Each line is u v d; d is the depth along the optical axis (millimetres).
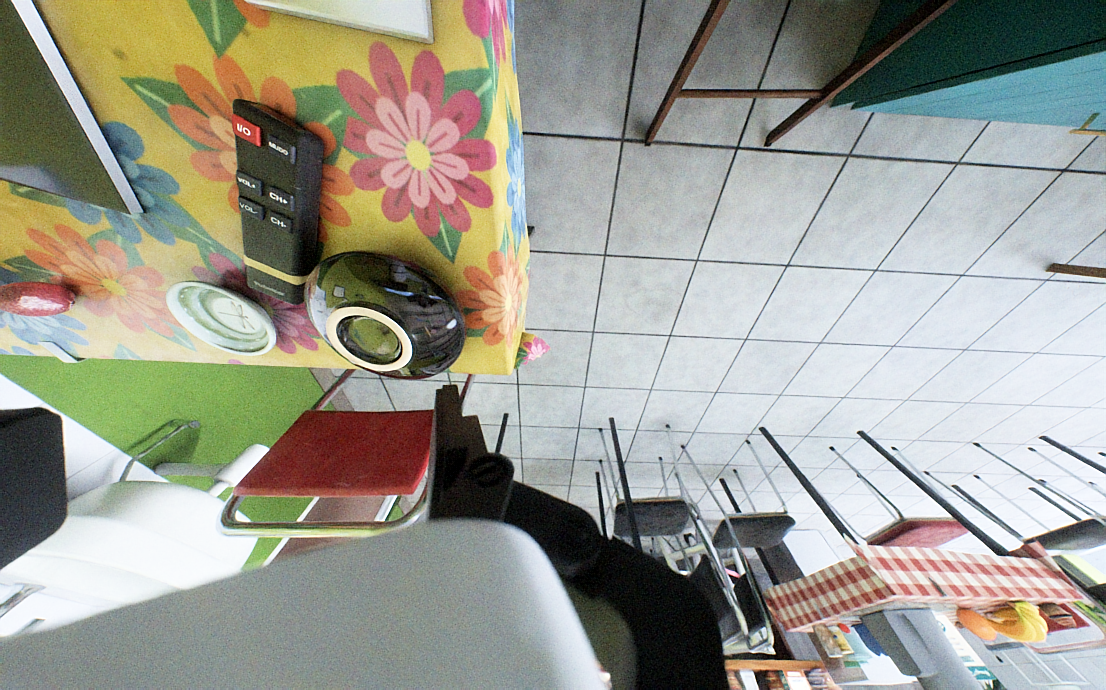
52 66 169
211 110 186
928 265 1022
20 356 560
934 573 980
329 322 204
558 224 940
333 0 150
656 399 1459
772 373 1347
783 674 2025
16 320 287
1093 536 1371
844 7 651
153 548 519
